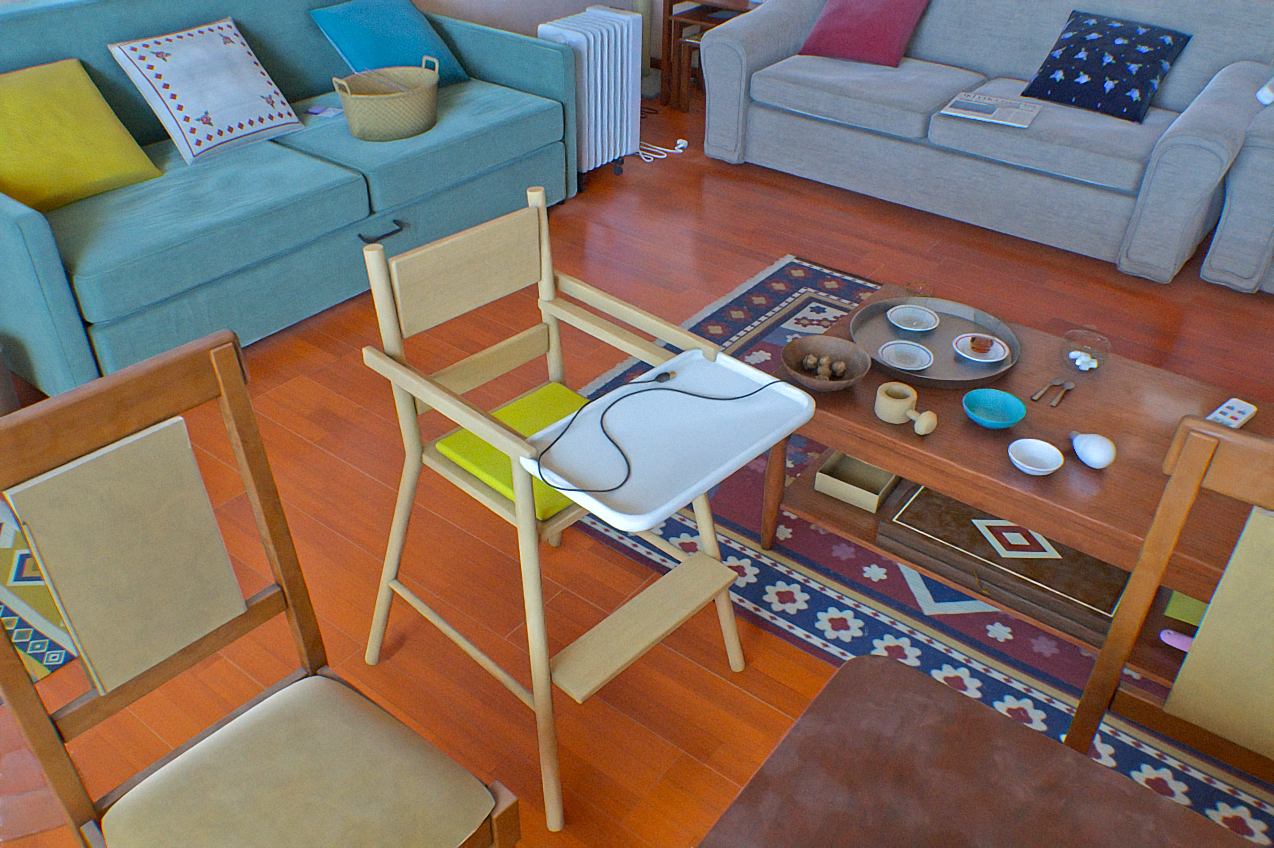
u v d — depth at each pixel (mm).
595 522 2441
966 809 962
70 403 1140
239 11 3384
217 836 1230
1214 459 1141
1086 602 1967
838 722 1042
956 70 4114
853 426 2018
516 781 1866
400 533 1849
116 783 1848
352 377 2964
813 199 4098
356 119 3258
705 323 3237
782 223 3903
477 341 3143
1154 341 3218
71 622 1210
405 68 3439
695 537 2411
